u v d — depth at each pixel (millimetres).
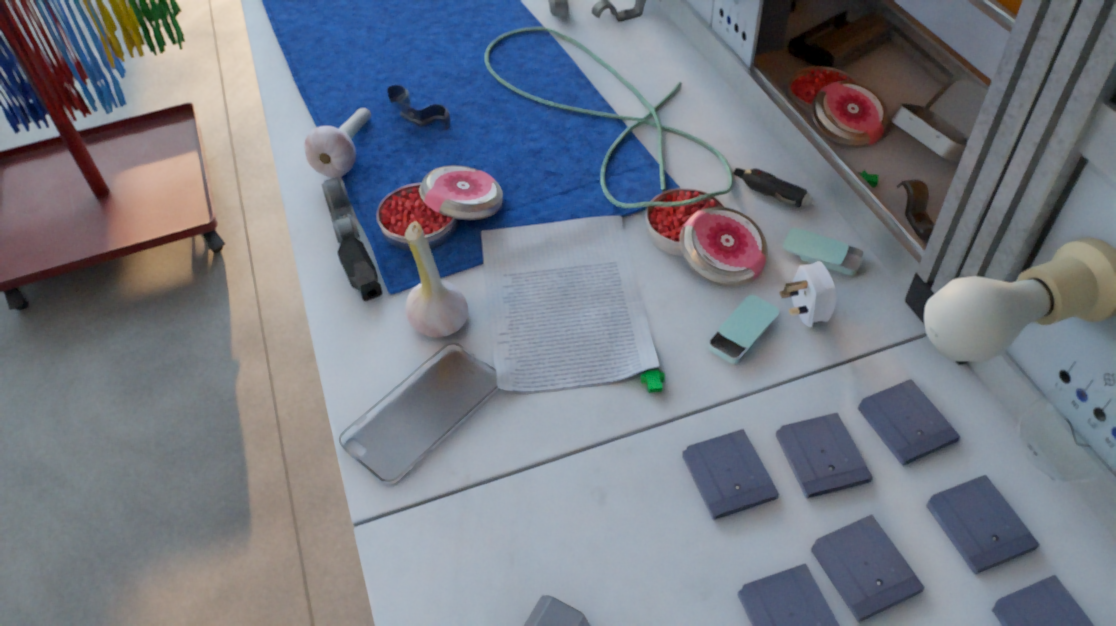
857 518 667
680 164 956
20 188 2037
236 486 1564
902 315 800
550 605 601
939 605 618
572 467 708
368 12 1195
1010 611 605
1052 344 664
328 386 772
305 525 1507
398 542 669
